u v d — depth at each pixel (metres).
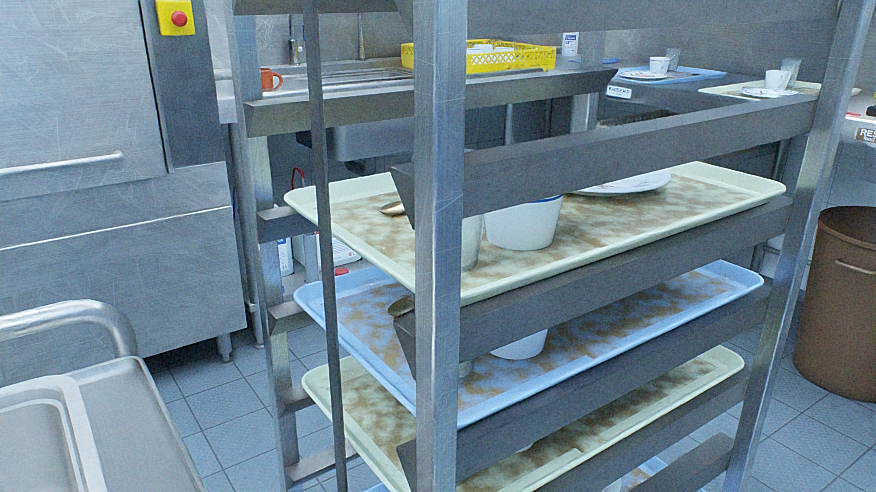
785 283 0.783
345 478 0.690
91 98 1.639
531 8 0.428
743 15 0.572
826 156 0.713
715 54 2.764
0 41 1.491
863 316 1.950
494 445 0.568
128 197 1.804
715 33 2.743
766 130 0.664
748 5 0.572
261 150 0.696
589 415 0.770
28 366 1.794
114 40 1.626
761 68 2.615
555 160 0.491
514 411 0.585
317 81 0.521
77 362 1.870
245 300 2.271
